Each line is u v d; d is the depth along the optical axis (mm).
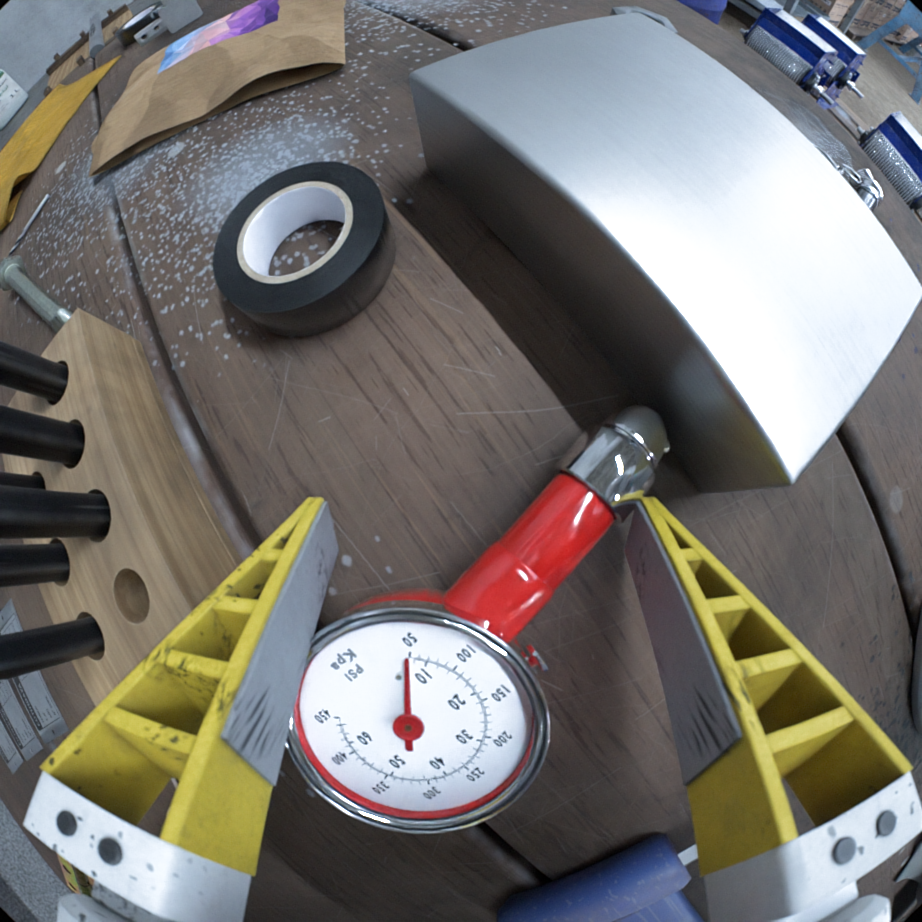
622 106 85
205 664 60
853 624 108
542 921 82
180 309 134
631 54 88
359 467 124
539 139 84
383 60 145
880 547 110
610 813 107
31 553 77
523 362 124
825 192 79
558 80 87
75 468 92
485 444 123
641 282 81
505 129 85
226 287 112
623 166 82
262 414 127
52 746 120
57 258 146
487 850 108
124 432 99
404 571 120
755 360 76
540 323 125
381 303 129
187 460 126
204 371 131
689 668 67
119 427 98
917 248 120
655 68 86
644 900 78
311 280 110
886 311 75
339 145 138
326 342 129
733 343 76
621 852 100
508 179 96
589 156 83
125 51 180
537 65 88
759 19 672
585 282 102
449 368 125
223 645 75
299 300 109
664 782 107
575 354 124
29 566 75
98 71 178
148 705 55
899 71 1161
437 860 108
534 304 126
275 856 110
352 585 120
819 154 81
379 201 111
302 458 125
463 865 107
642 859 90
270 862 110
